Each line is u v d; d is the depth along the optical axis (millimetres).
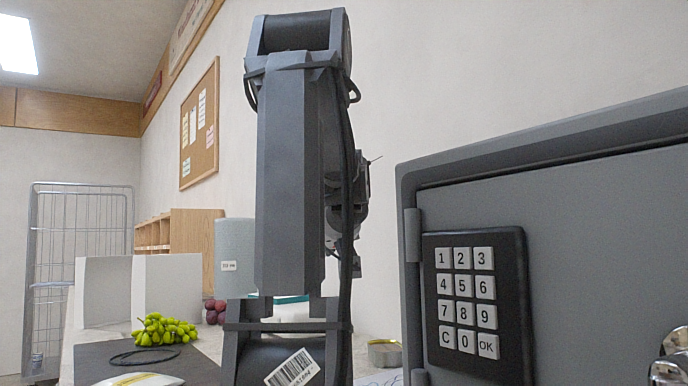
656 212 255
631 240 266
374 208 1081
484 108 800
